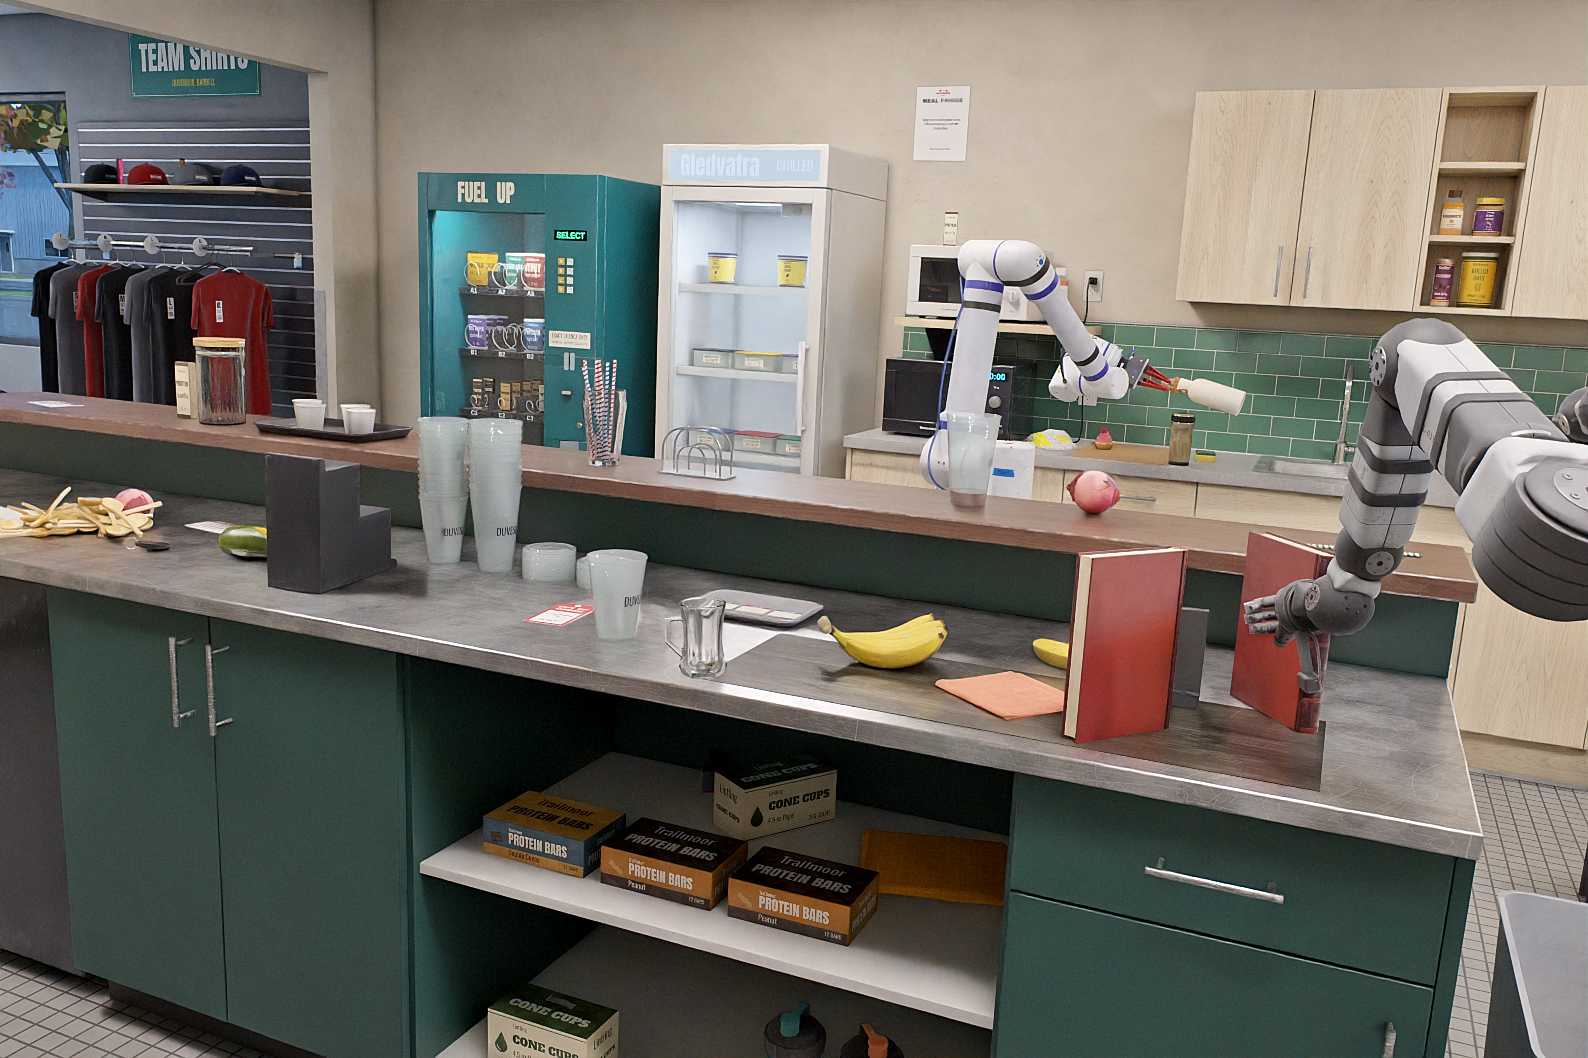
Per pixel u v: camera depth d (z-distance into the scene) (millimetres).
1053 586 2204
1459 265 4351
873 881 1964
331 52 5785
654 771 2524
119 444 3066
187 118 6553
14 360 7376
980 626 2150
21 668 2434
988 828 2327
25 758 2474
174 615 2175
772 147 4631
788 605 2210
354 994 2152
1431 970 1450
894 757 2379
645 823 2126
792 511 2240
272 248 6441
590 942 2595
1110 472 4352
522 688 2302
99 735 2304
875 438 4701
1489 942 3017
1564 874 3408
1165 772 1522
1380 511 1312
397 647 1955
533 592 2237
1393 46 4350
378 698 2021
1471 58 4266
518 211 5008
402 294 6191
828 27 5128
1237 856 1517
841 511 2203
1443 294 4206
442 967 2183
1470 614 4016
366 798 2067
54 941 2532
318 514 2127
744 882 1937
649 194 5200
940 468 3822
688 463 2504
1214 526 2173
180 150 6579
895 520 2166
